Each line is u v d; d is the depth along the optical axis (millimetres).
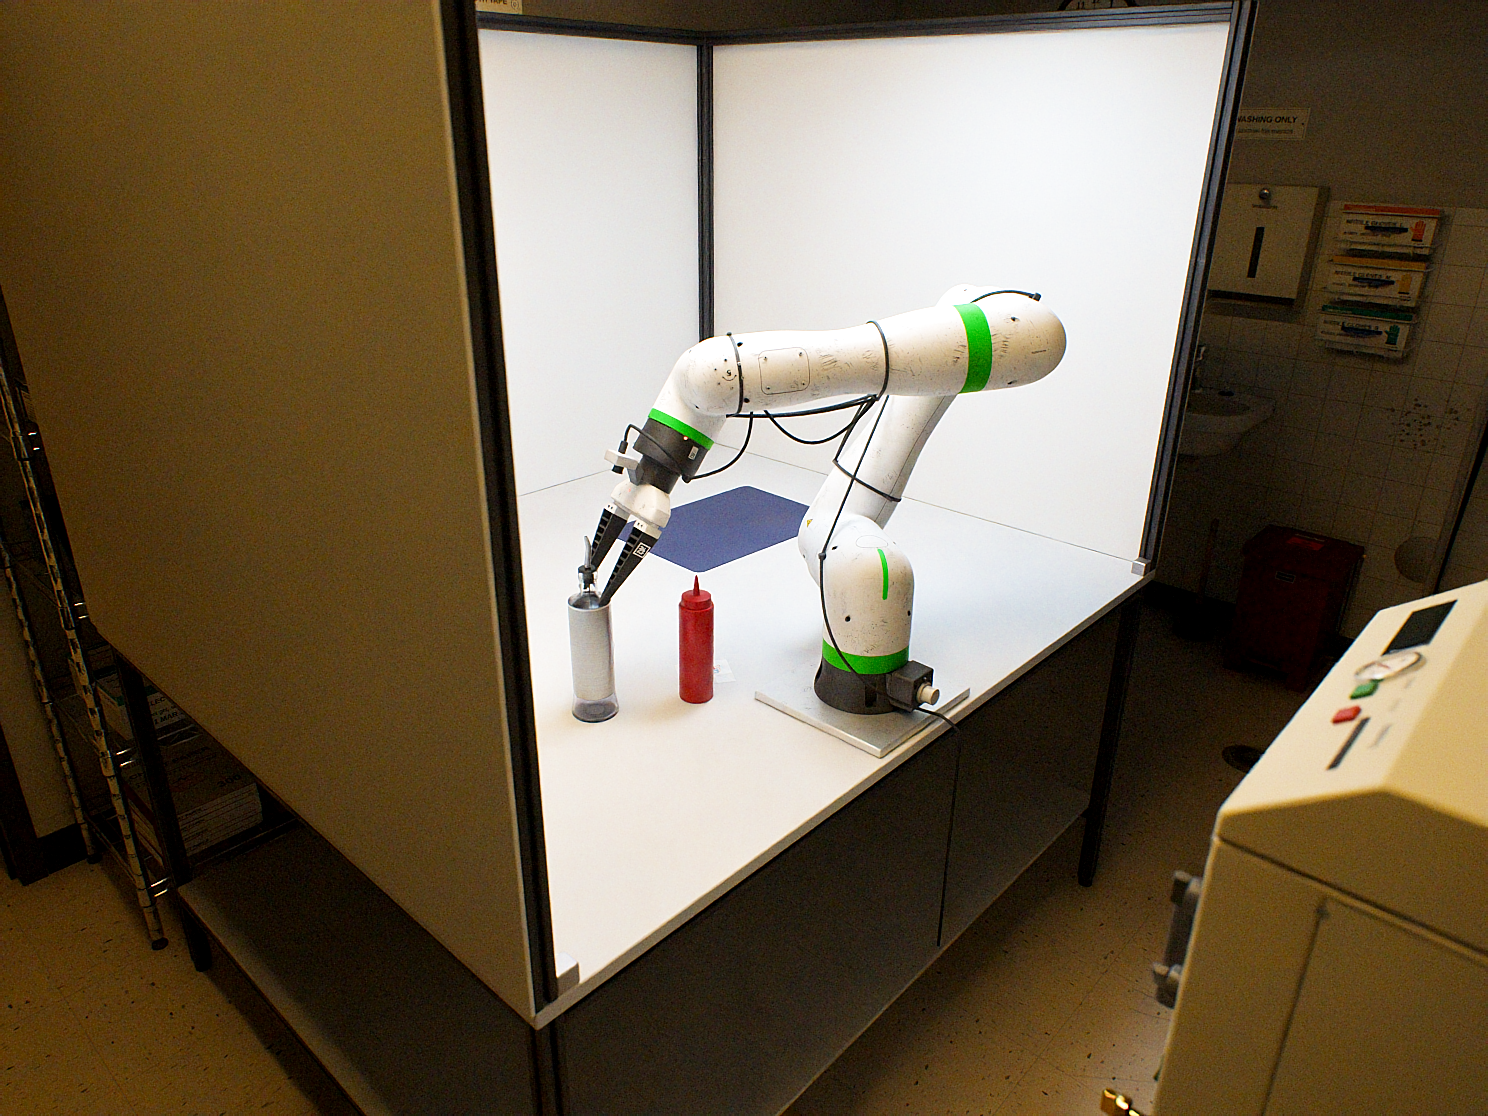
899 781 2424
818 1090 1914
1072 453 2182
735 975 1871
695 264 2711
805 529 1692
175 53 974
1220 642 3580
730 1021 1775
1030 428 2232
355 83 783
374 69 760
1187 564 3707
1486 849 554
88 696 1973
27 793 2353
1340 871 612
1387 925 602
